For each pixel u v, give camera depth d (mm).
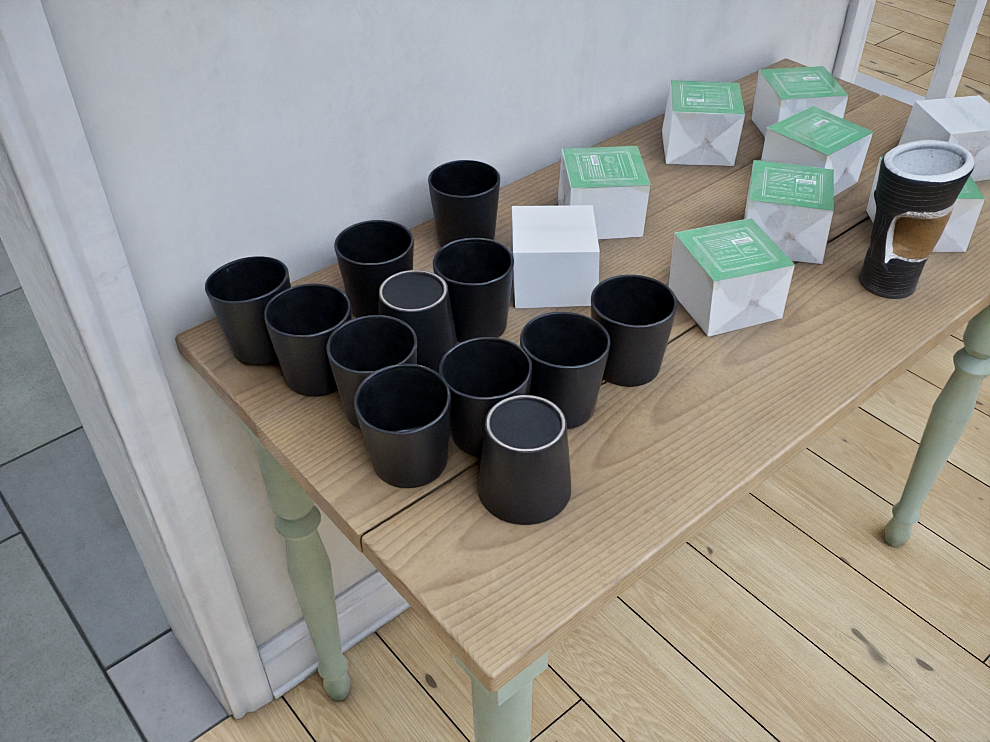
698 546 1788
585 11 1238
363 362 960
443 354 983
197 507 1214
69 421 2060
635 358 948
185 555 1258
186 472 1170
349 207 1148
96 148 902
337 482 888
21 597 1721
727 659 1610
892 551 1774
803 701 1551
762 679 1581
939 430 1558
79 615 1691
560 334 947
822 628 1653
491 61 1175
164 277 1027
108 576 1753
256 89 982
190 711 1551
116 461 1184
